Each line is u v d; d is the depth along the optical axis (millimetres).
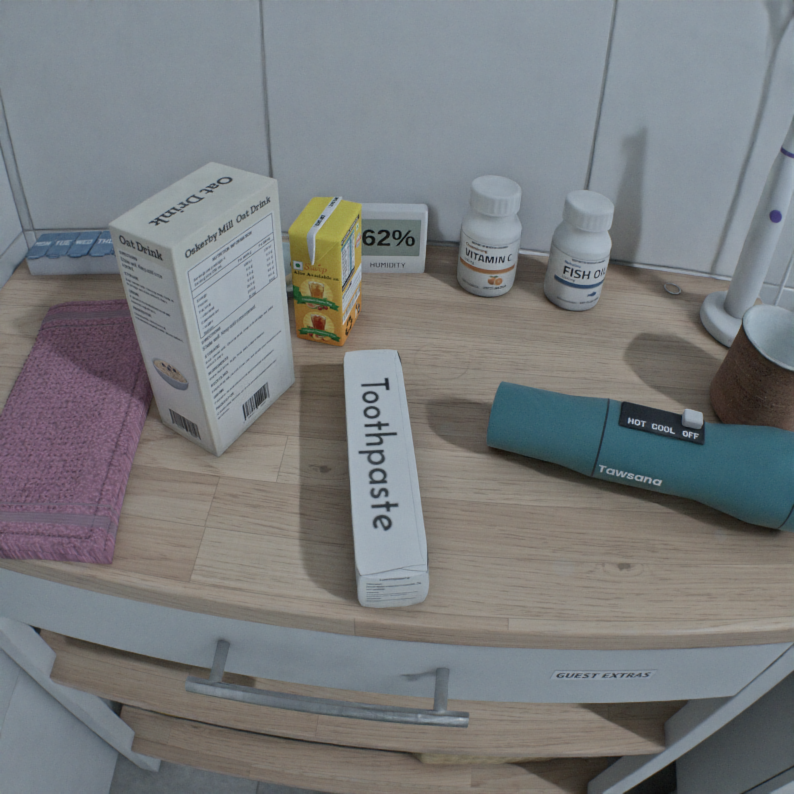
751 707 688
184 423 454
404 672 458
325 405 496
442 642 387
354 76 542
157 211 366
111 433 451
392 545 368
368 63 532
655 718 629
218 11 503
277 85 552
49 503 407
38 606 475
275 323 455
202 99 565
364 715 418
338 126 577
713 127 528
